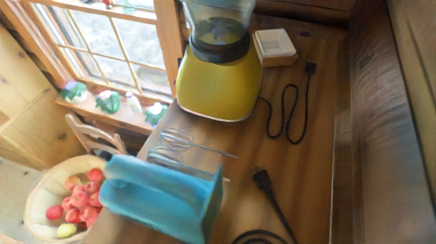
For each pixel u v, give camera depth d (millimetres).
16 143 1418
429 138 216
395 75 331
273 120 489
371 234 253
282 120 483
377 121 317
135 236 349
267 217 365
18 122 1391
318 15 665
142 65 1153
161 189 256
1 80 1249
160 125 483
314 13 661
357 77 433
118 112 1364
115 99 1324
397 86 317
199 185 262
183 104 478
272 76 579
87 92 1473
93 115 1749
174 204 301
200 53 395
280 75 581
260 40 594
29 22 1141
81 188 1273
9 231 1739
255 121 488
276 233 350
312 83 561
